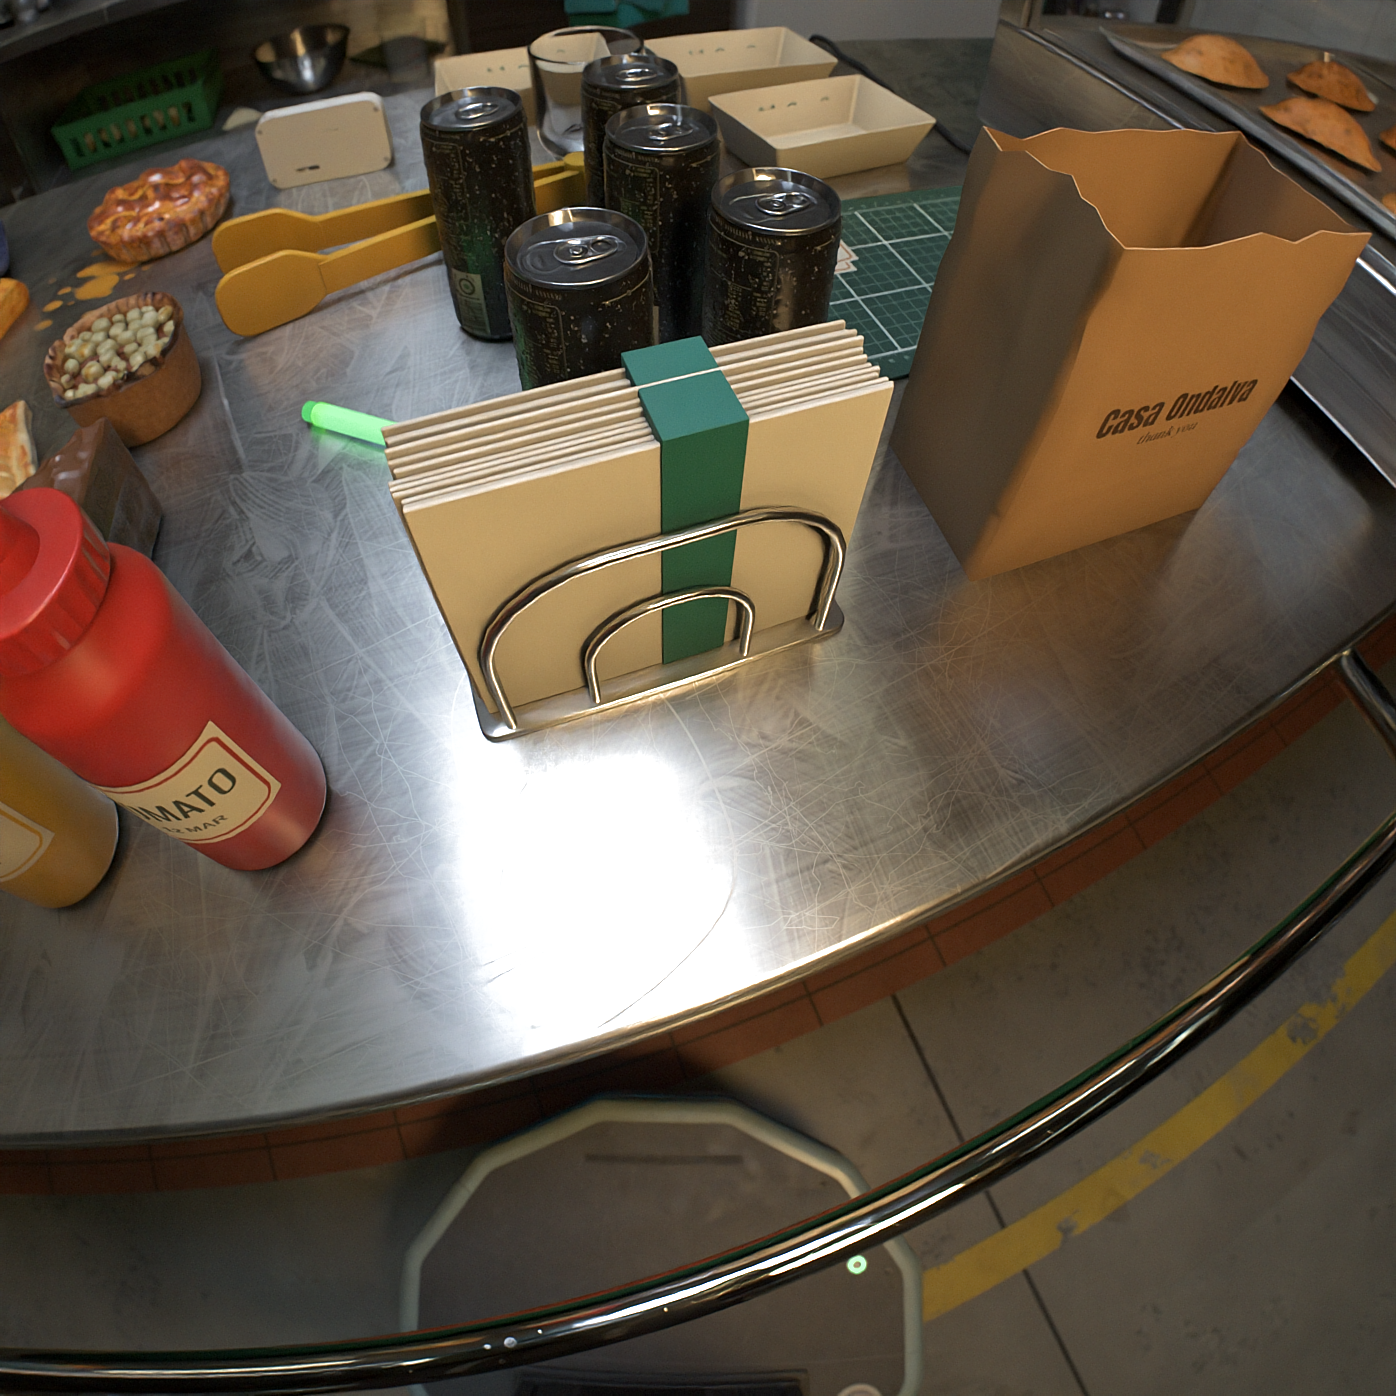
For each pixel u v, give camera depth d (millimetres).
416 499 194
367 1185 740
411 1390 433
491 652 233
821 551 278
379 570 324
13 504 150
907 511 353
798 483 242
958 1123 821
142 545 311
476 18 1565
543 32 1645
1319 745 1169
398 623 307
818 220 285
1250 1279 590
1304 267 240
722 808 262
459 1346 164
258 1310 587
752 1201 601
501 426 207
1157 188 299
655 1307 179
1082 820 257
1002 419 289
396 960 221
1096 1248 674
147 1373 130
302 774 236
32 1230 573
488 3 1549
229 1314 573
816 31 1880
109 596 156
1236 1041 848
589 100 373
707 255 302
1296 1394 444
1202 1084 813
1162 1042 236
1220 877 1029
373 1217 711
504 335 421
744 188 300
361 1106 190
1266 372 281
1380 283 336
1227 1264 615
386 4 1950
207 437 373
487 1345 165
